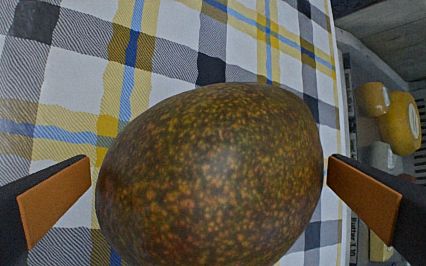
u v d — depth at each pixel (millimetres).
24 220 58
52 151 163
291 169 88
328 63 370
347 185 87
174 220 75
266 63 292
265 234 81
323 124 339
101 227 94
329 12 403
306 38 347
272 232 82
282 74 305
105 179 93
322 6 391
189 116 86
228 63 260
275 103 99
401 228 59
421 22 560
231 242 77
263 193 81
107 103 189
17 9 155
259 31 293
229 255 78
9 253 51
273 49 302
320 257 304
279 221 83
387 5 530
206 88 100
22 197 58
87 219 170
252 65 279
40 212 66
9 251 51
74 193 87
